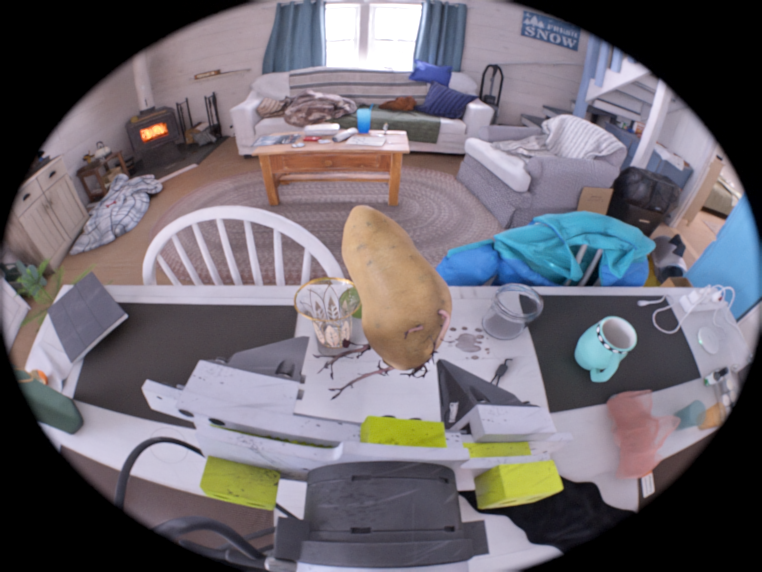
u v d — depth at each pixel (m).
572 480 0.358
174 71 2.321
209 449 0.098
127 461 0.115
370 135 1.912
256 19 1.901
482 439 0.129
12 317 1.142
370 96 2.670
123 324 0.544
